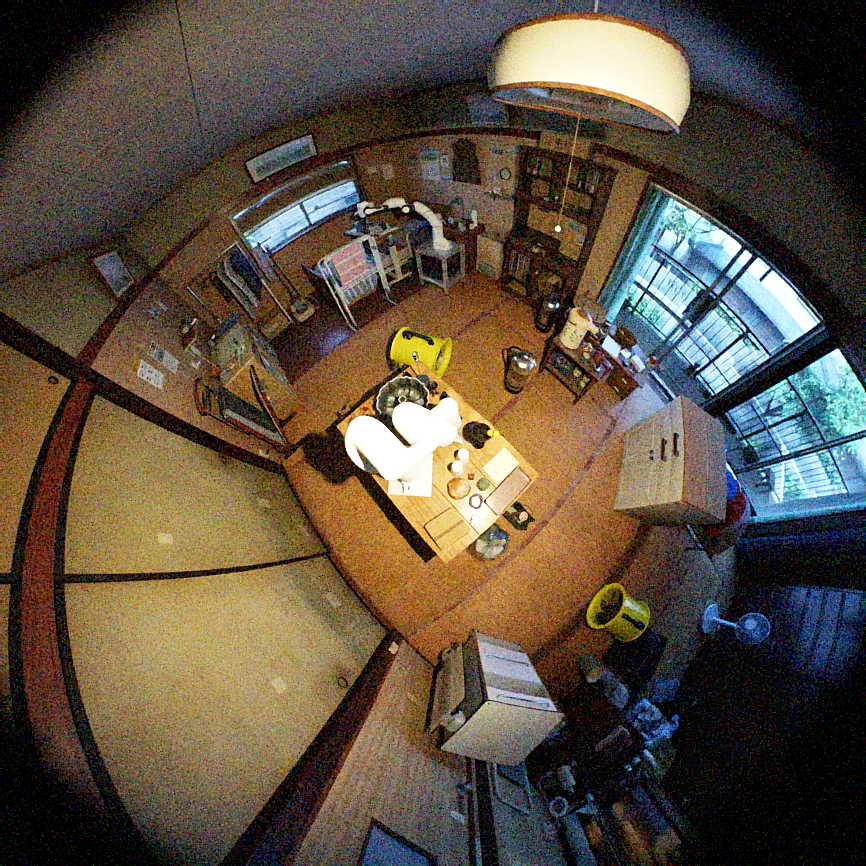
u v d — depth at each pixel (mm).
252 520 1100
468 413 1156
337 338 2465
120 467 402
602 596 1069
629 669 586
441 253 1973
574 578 1262
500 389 1936
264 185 1253
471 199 1871
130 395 562
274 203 1525
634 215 745
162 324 1035
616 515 1357
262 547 1011
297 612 865
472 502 1000
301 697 421
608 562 1230
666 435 972
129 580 238
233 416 1300
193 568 513
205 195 916
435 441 562
